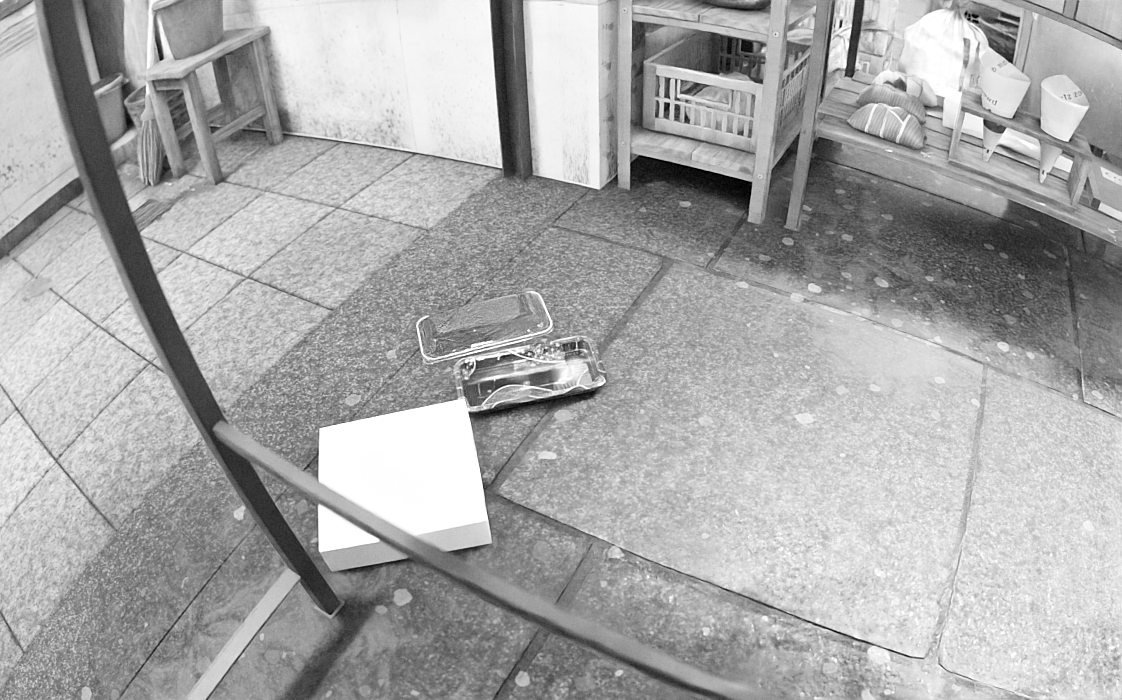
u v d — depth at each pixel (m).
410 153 1.697
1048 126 1.055
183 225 1.511
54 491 0.906
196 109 1.470
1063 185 1.167
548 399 1.066
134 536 0.860
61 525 0.859
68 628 0.729
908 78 1.402
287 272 1.328
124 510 0.894
